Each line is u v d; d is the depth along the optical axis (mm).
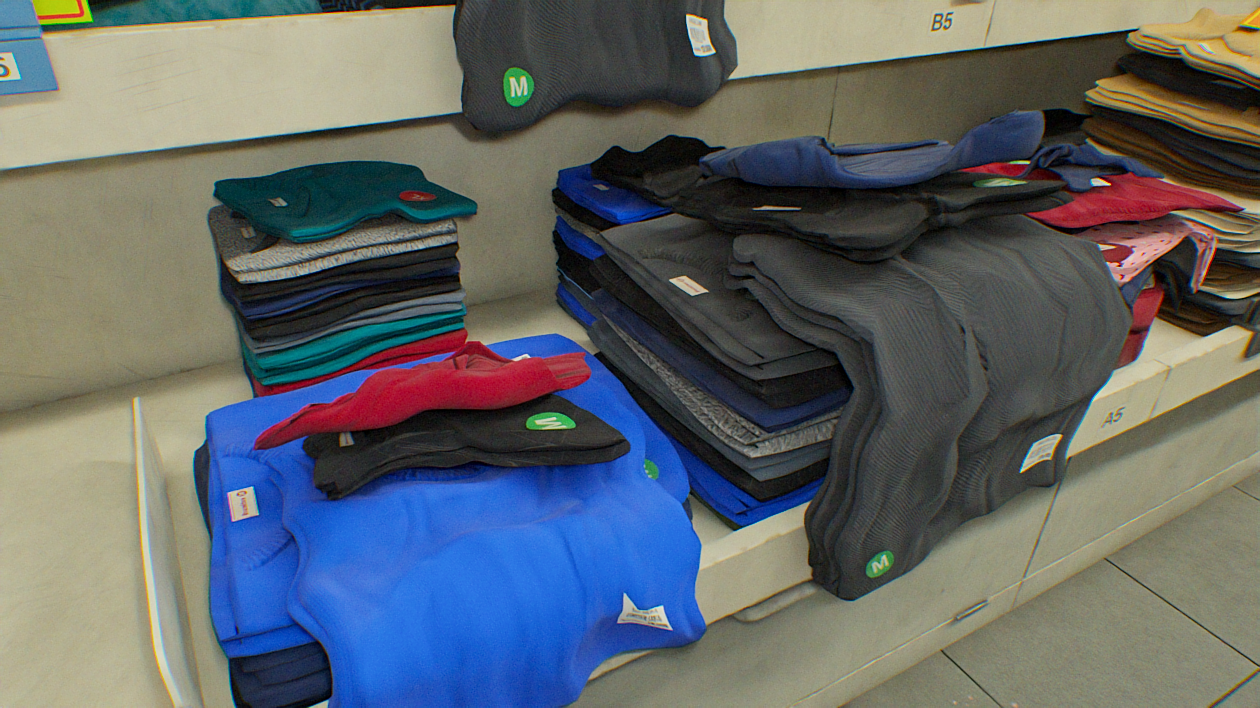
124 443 699
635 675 658
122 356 761
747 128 997
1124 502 1020
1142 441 956
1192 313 906
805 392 554
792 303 521
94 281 720
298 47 532
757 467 576
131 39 486
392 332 706
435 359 667
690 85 642
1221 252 866
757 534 565
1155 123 898
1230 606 1014
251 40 517
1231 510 1163
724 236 678
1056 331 535
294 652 460
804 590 658
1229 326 839
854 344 504
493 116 580
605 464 522
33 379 733
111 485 654
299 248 640
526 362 509
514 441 487
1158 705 894
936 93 1131
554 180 899
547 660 457
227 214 696
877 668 884
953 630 940
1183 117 853
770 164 549
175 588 514
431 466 528
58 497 641
